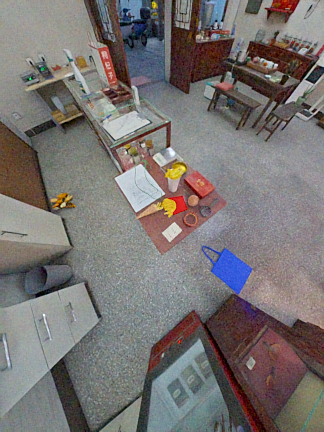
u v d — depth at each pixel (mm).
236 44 2839
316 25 1789
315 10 1717
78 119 2396
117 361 968
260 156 1944
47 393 726
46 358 546
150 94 2782
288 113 1737
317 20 1755
